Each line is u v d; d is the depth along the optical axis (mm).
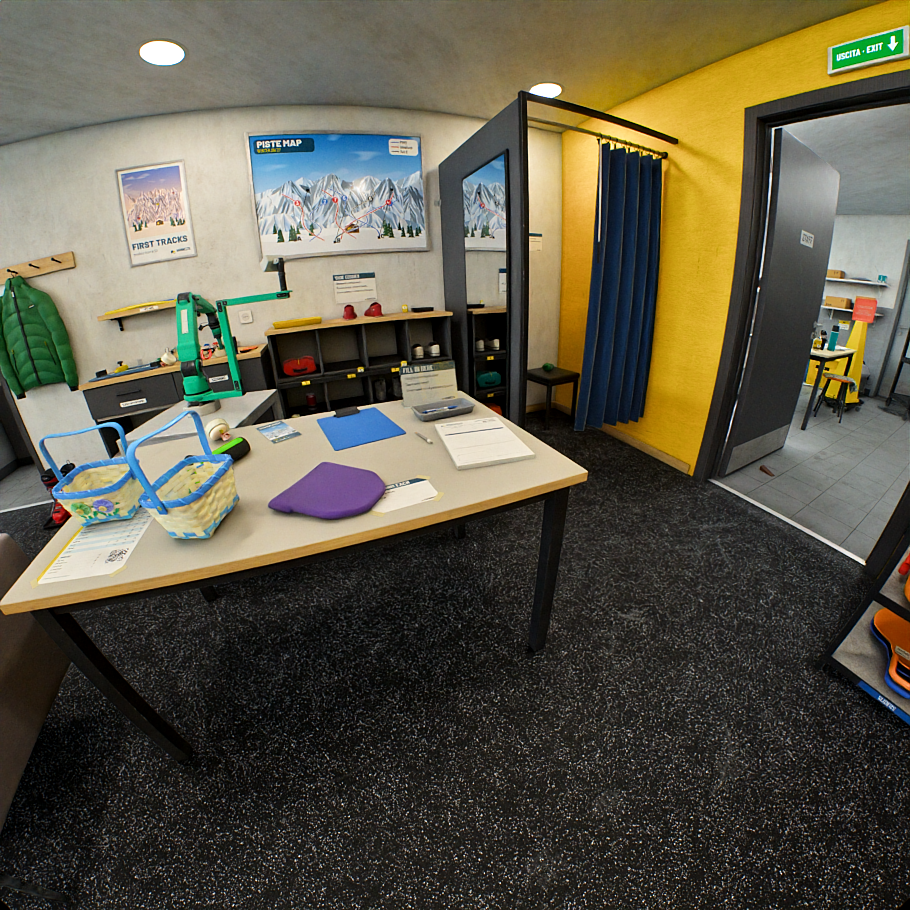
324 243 2226
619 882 534
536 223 2717
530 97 1321
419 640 1231
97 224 1635
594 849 609
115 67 1029
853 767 607
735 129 1352
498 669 1109
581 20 1146
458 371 2710
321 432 1156
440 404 1299
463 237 2167
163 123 1562
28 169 1325
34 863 431
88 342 1860
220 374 1914
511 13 1133
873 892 349
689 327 1980
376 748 876
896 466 2027
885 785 533
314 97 1753
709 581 1362
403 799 749
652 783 727
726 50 1169
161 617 1271
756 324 1709
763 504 1814
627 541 1658
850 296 3644
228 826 645
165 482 668
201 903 474
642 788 721
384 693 1040
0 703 479
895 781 530
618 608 1300
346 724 941
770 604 1195
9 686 519
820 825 518
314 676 1089
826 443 2478
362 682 1075
